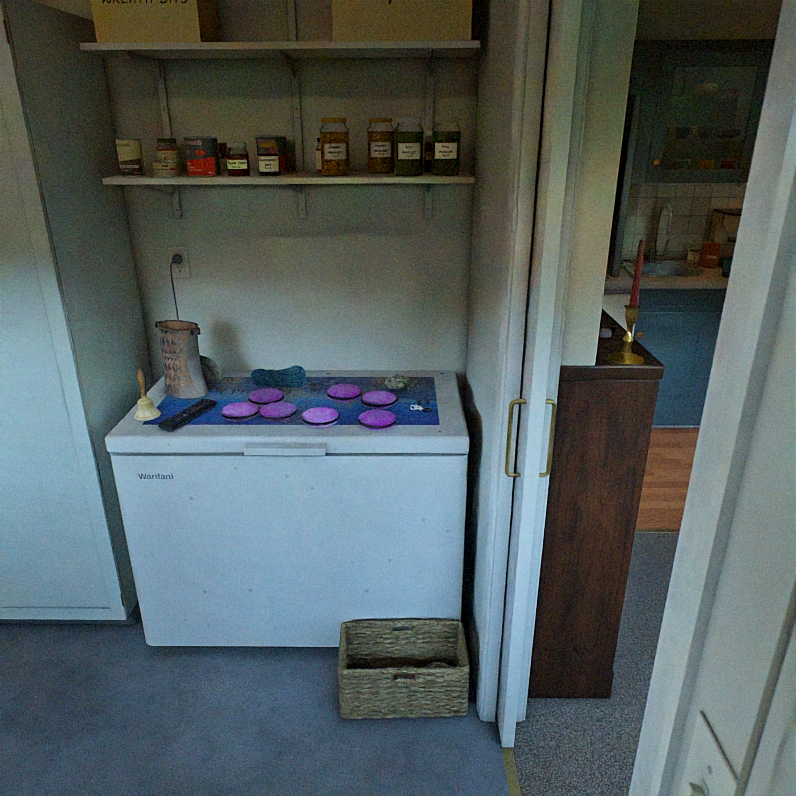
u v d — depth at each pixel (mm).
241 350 2571
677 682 573
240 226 2388
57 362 1981
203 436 1973
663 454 3674
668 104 3480
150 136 2274
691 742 566
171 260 2434
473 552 2323
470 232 2387
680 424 3993
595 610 1981
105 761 1917
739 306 464
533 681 2093
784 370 436
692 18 3595
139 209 2369
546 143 1348
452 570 2146
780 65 422
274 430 2007
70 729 2019
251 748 1955
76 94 1992
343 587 2177
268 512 2068
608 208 1530
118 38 1895
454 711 2043
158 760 1920
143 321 2510
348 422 2056
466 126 2250
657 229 3938
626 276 3667
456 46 1879
